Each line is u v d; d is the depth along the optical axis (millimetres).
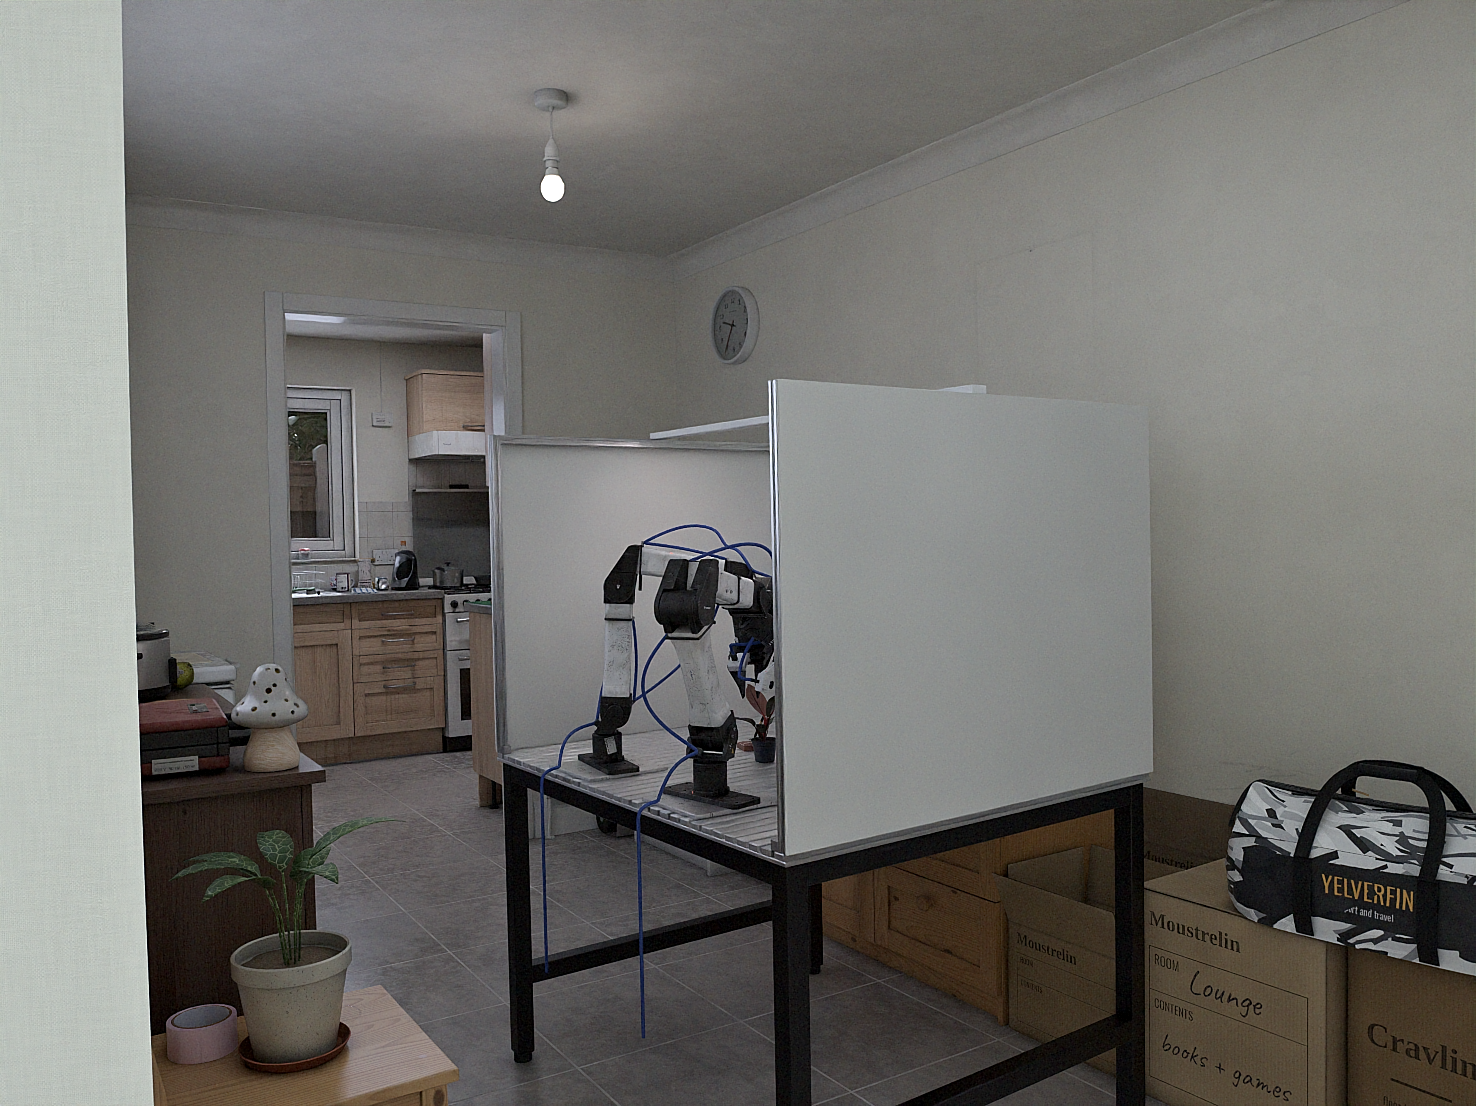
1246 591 2704
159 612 3880
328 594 6081
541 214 4143
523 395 4579
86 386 499
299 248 4119
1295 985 2134
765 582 2326
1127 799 2271
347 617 6111
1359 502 2469
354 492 6764
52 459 496
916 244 3642
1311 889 2078
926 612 1930
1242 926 2224
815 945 3131
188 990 1870
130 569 504
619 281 4804
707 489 2987
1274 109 2606
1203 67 2746
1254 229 2659
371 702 6188
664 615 2024
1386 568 2424
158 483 3877
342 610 6105
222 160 3455
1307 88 2538
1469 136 2256
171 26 2535
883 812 1876
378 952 3358
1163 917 2375
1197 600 2817
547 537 2726
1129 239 2956
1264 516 2660
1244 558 2706
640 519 2872
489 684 4986
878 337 3812
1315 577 2558
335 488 6736
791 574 1766
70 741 499
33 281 493
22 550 494
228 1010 1739
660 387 4909
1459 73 2267
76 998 499
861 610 1847
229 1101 1557
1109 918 2445
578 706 2774
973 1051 2648
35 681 495
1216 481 2764
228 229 3983
